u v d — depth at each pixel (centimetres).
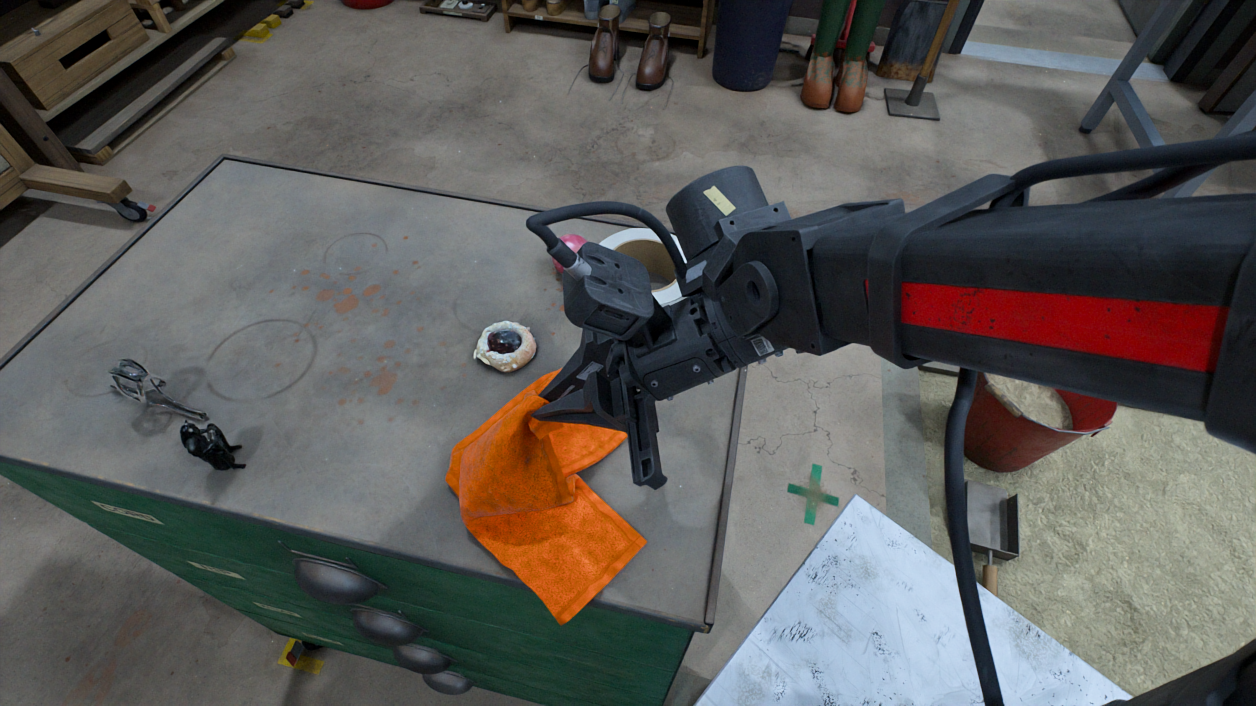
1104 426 129.3
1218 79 248.8
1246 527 145.5
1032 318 18.3
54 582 130.0
